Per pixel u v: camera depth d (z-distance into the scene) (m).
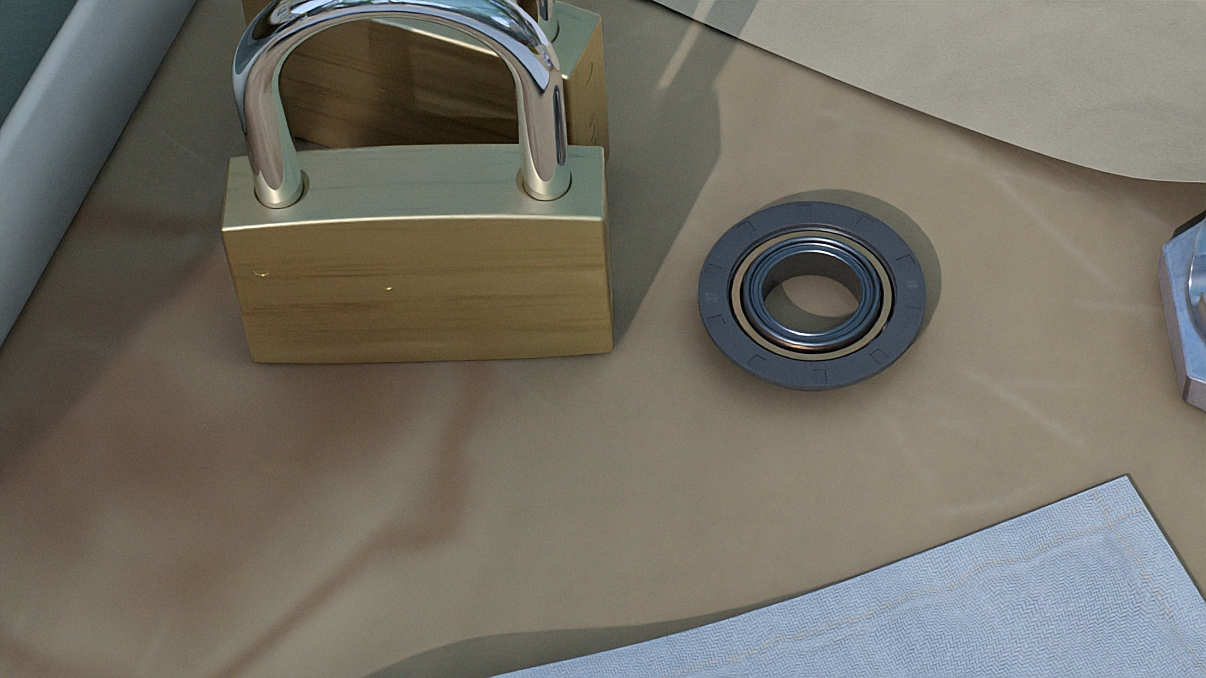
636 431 0.442
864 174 0.476
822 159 0.478
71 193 0.465
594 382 0.449
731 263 0.455
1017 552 0.425
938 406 0.444
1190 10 0.498
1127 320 0.455
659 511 0.433
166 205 0.474
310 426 0.444
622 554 0.428
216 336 0.456
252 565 0.427
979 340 0.453
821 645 0.415
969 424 0.442
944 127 0.482
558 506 0.433
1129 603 0.419
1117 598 0.419
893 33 0.495
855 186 0.474
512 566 0.427
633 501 0.434
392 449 0.441
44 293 0.462
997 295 0.458
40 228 0.456
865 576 0.422
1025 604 0.419
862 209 0.471
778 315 0.457
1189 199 0.471
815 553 0.427
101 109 0.470
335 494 0.436
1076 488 0.434
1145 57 0.489
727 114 0.485
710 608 0.421
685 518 0.432
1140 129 0.475
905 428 0.442
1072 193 0.472
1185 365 0.438
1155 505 0.432
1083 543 0.425
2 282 0.446
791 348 0.445
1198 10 0.498
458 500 0.434
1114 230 0.467
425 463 0.439
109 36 0.466
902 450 0.439
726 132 0.482
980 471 0.436
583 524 0.431
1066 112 0.480
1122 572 0.422
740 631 0.415
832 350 0.445
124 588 0.425
